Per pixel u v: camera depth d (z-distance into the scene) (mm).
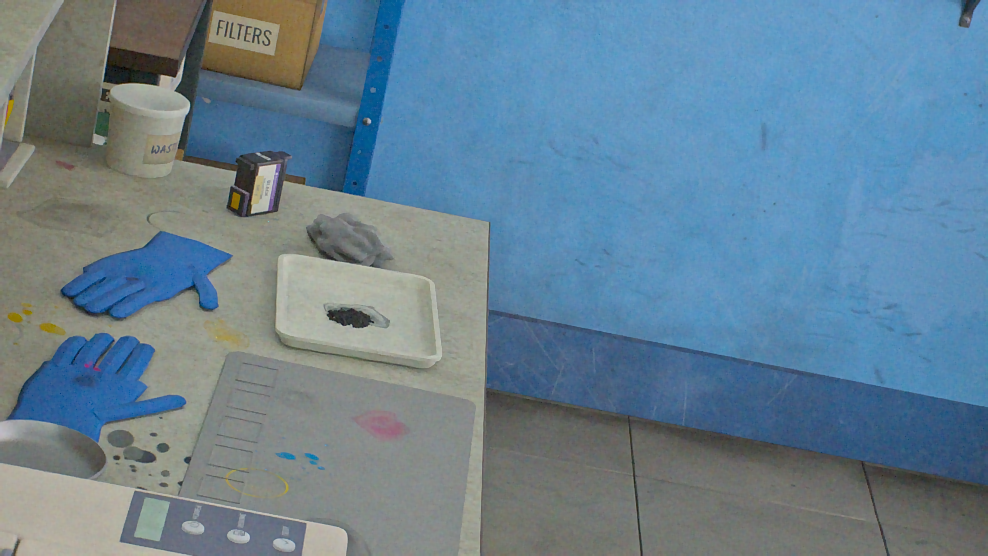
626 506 4259
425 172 4440
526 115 4403
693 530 4228
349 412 2414
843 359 4552
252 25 4060
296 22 4055
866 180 4437
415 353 2568
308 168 4439
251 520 1866
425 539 2215
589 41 4357
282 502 2223
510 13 4341
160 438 2294
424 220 2918
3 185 2749
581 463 4374
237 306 2593
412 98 4394
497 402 4530
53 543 1781
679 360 4555
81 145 2913
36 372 2350
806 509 4388
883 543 4329
